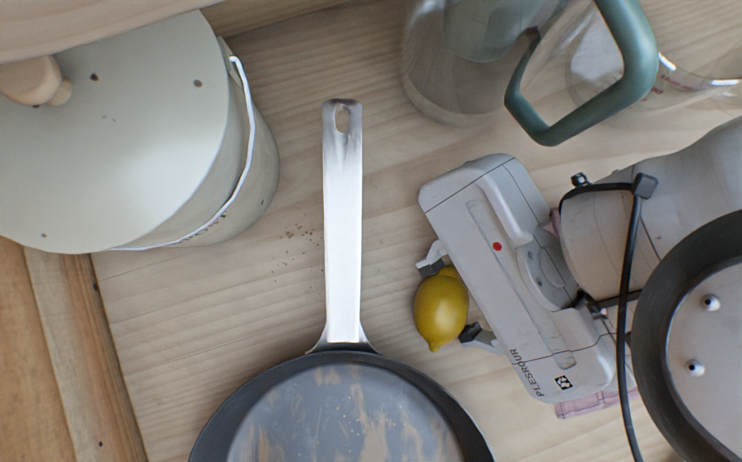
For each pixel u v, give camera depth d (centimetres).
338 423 40.7
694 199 22.2
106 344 41.6
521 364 35.1
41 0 5.6
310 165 42.3
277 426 40.6
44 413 32.0
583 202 27.2
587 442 41.0
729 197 20.8
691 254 15.2
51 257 37.6
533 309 32.9
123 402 41.4
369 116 42.6
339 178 34.9
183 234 30.4
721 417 13.0
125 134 22.9
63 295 37.7
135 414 41.1
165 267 41.8
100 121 22.8
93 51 23.0
